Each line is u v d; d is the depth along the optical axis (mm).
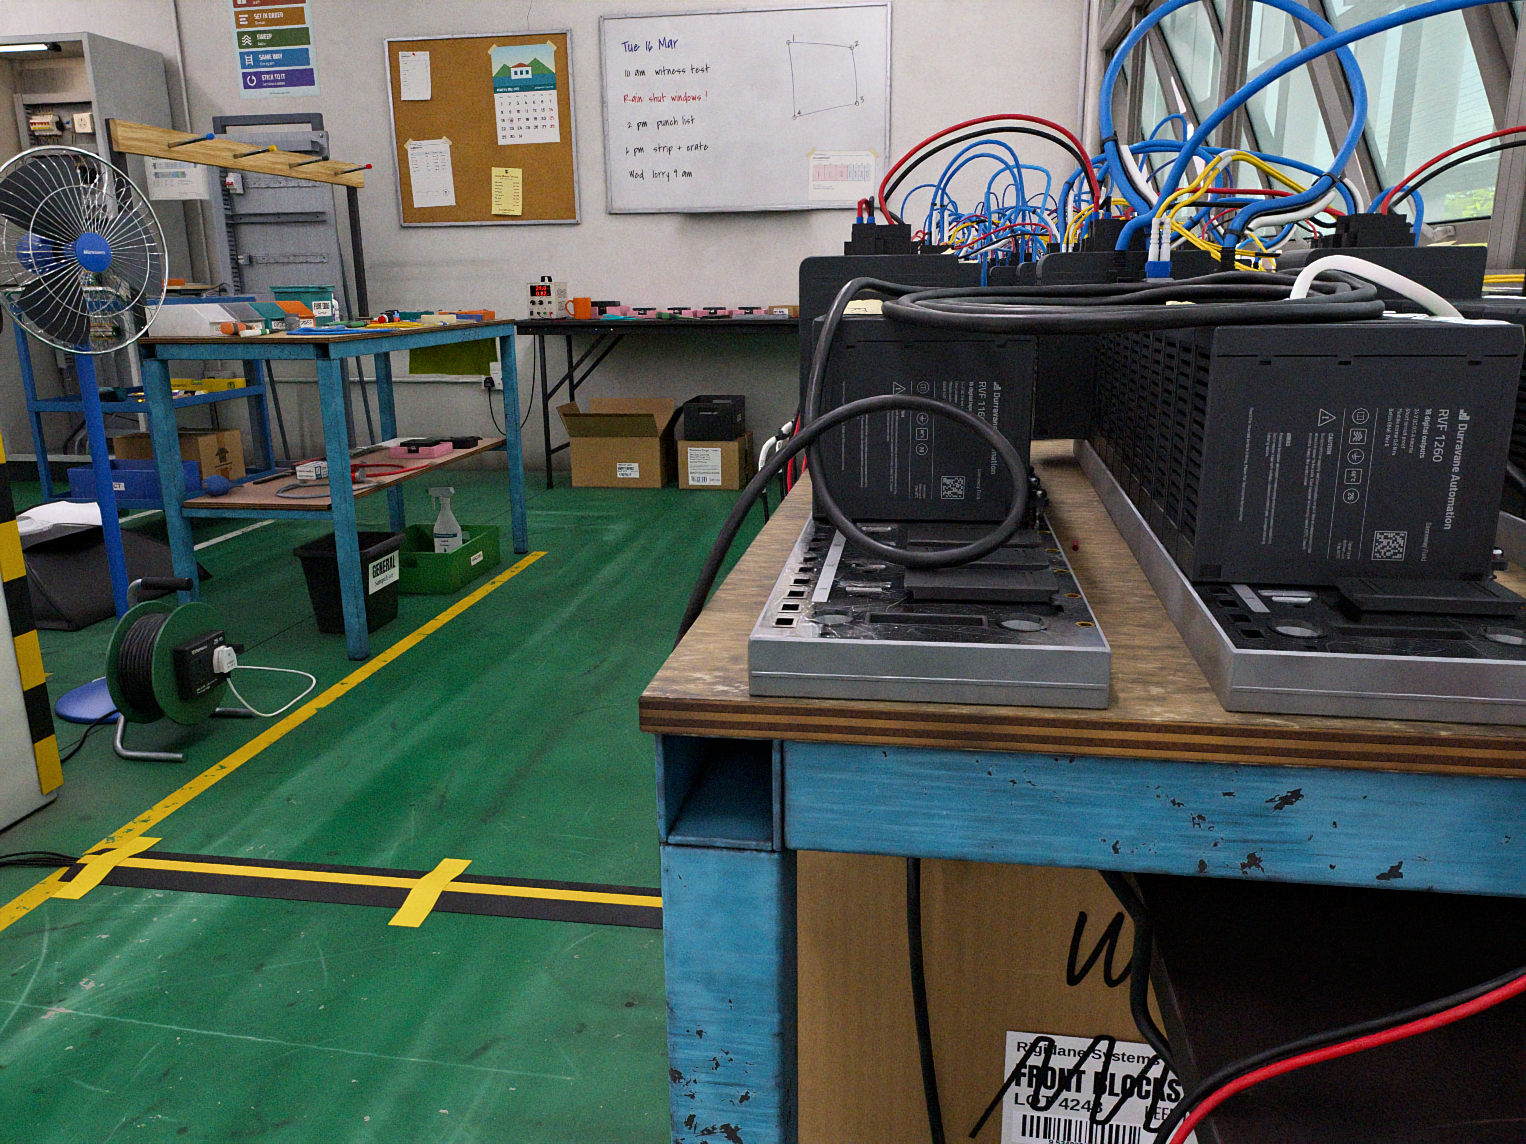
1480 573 374
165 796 2120
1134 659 372
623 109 5182
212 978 1562
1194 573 389
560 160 5284
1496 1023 355
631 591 3471
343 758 2279
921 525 486
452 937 1652
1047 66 4872
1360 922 411
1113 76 715
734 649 387
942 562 386
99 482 2488
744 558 512
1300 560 381
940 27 4900
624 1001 1501
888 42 4931
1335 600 367
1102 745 325
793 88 5044
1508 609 347
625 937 1647
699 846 362
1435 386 361
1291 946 397
